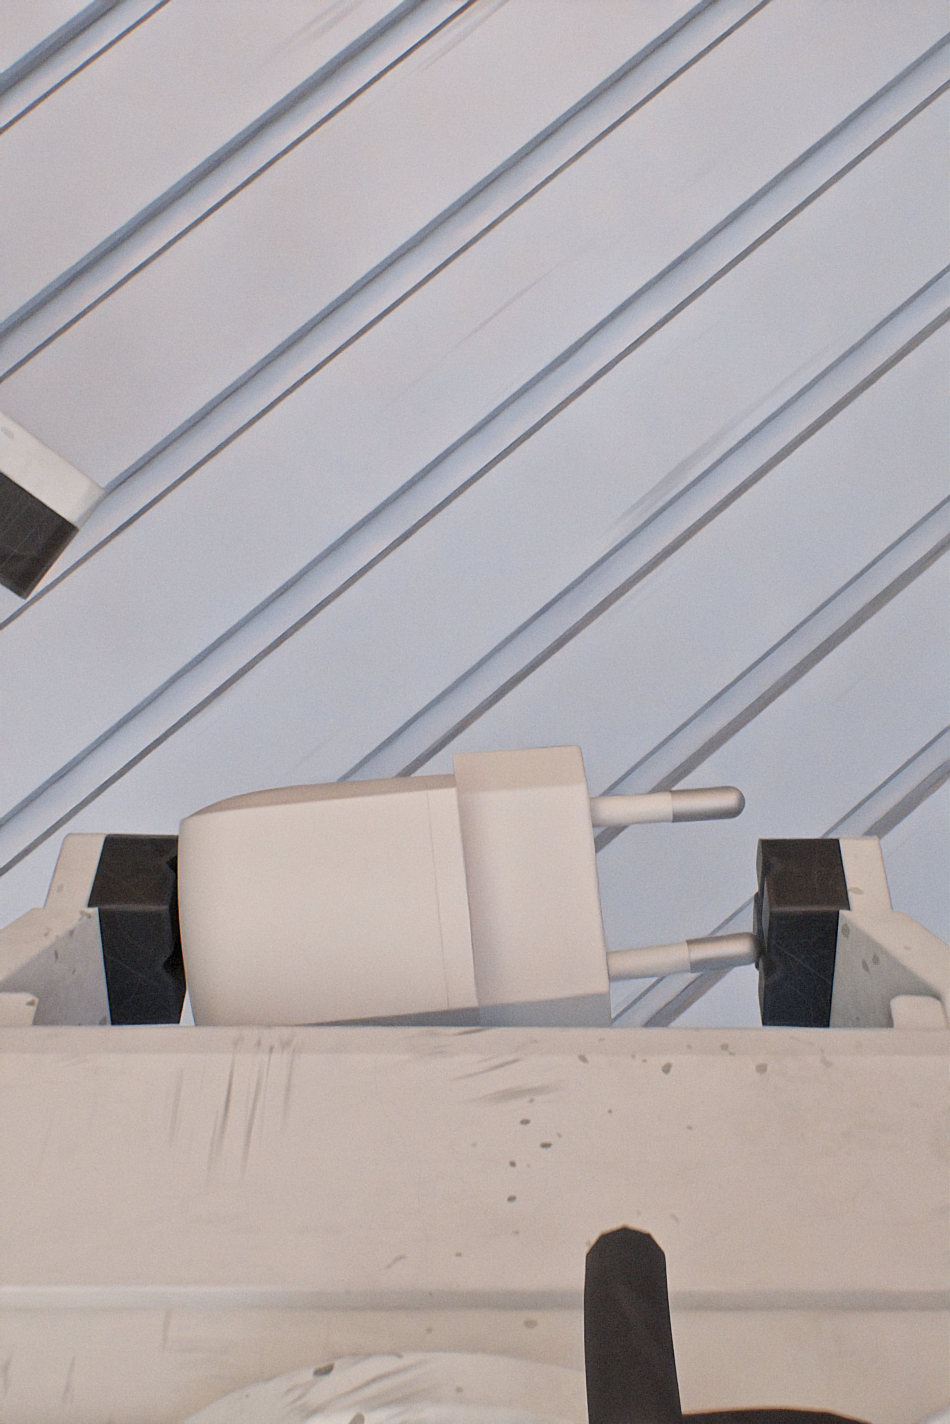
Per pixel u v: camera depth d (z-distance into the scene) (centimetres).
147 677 59.3
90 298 60.0
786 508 61.9
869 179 62.1
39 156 58.6
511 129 60.5
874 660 62.4
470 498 60.5
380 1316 22.1
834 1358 21.7
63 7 58.6
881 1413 21.2
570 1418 19.3
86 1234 22.6
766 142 61.6
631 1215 22.9
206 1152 23.5
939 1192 23.2
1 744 58.7
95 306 58.9
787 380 61.8
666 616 61.4
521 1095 24.2
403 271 61.3
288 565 59.8
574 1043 24.9
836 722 62.3
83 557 59.1
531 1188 23.1
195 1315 22.1
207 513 59.4
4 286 58.5
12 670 58.7
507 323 60.6
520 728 60.9
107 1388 21.3
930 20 62.3
